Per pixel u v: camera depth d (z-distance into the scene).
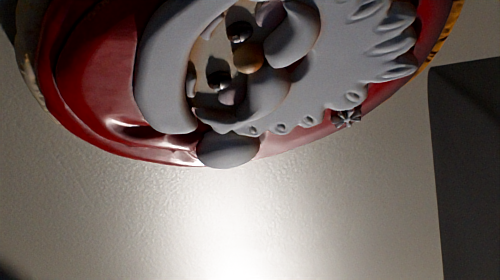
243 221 0.266
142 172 0.224
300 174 0.244
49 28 0.149
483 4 0.188
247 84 0.171
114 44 0.151
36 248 0.253
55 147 0.205
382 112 0.222
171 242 0.269
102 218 0.244
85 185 0.224
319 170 0.245
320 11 0.153
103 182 0.225
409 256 0.327
